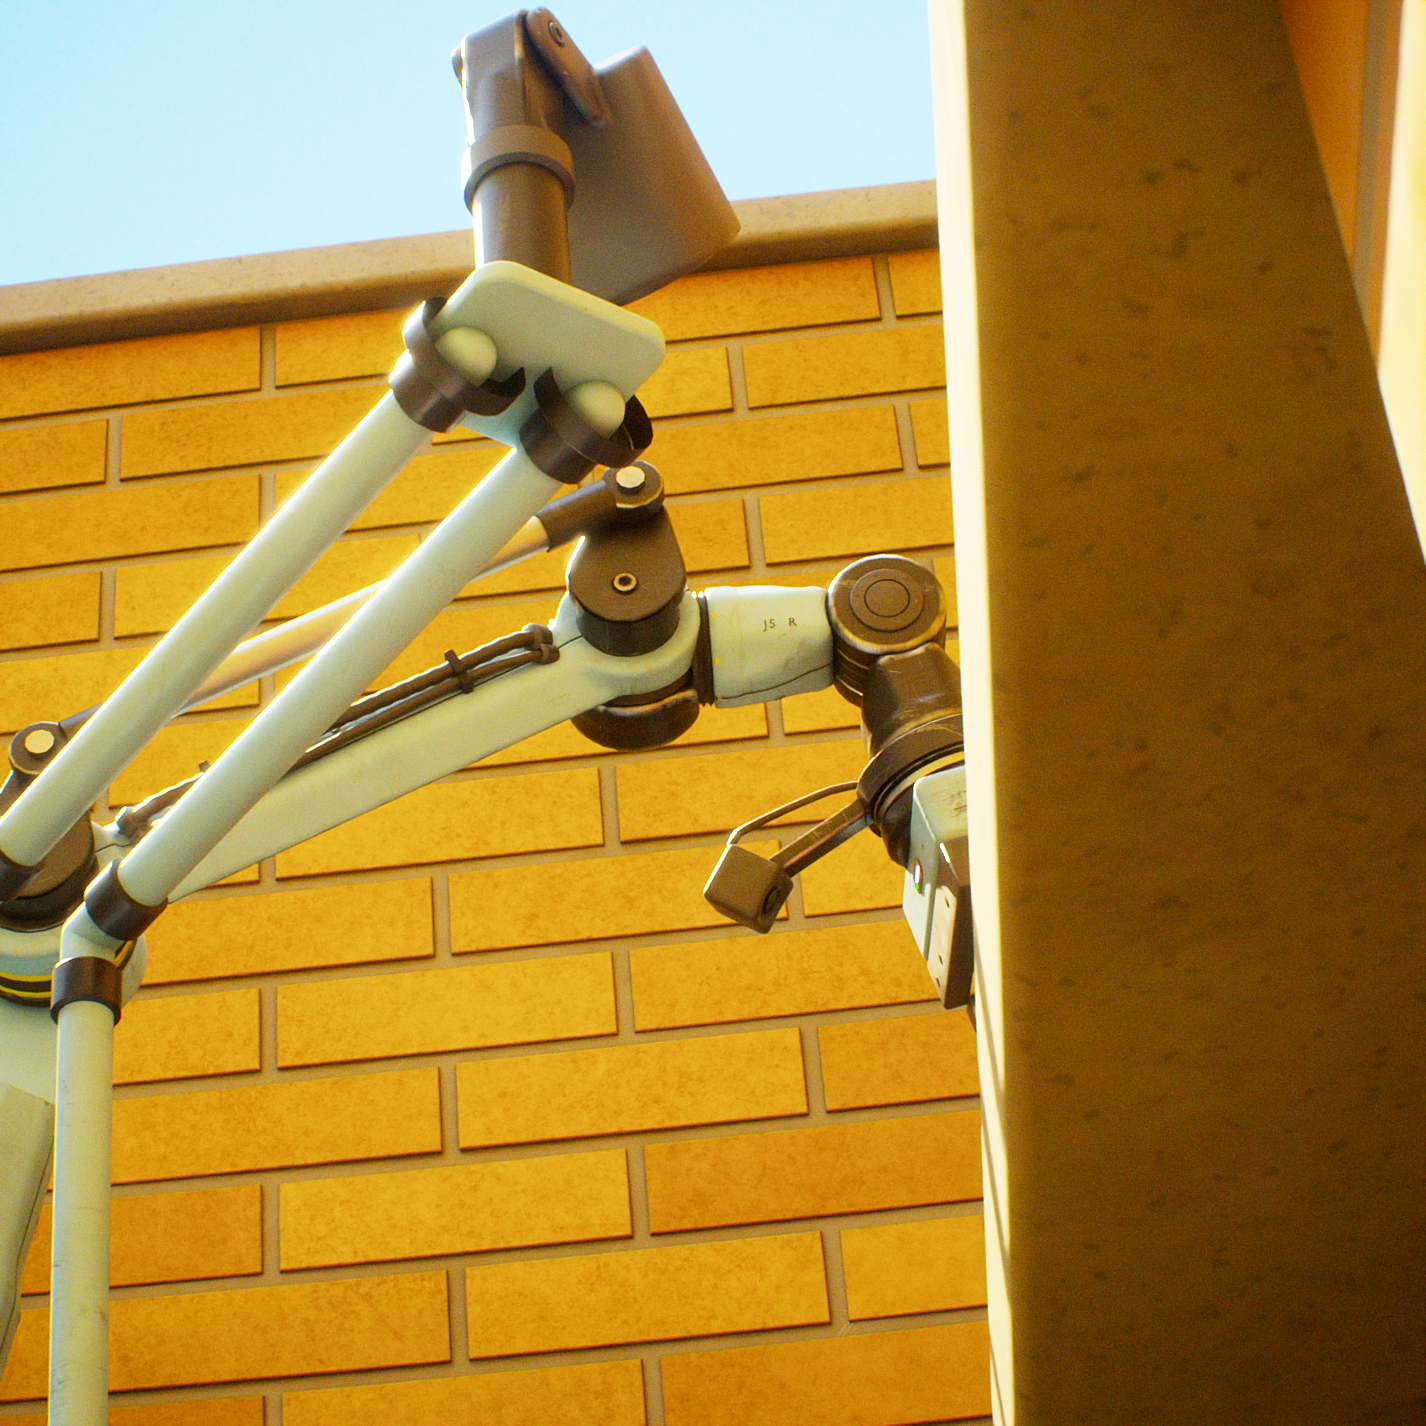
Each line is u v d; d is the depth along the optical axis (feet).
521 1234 7.544
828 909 7.982
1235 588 1.916
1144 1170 2.357
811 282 9.130
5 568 8.772
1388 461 1.848
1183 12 1.608
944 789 4.522
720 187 3.923
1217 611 1.930
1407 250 1.331
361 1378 7.377
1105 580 1.904
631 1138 7.676
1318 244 1.726
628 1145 7.666
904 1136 7.615
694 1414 7.260
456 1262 7.526
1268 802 2.062
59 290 9.214
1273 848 2.096
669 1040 7.817
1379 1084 2.301
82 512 8.858
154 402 9.075
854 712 8.300
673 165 3.850
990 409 1.808
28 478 8.942
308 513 3.581
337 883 8.137
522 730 4.703
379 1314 7.453
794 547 8.608
